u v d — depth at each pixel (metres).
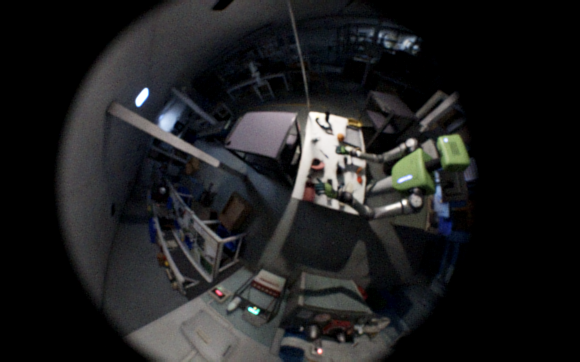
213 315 0.343
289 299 0.806
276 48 0.925
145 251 0.541
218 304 0.530
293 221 1.548
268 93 2.674
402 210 0.189
